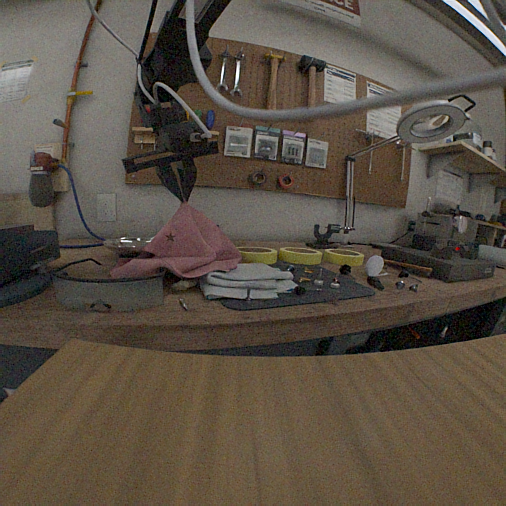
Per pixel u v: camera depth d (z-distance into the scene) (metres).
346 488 0.051
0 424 0.056
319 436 0.078
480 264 0.446
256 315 0.258
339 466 0.061
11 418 0.061
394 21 0.651
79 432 0.067
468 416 0.074
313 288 0.353
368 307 0.289
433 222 0.756
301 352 0.350
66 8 0.390
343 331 0.285
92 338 0.209
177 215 0.365
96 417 0.077
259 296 0.303
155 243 0.360
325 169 0.817
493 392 0.085
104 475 0.050
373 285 0.388
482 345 0.137
